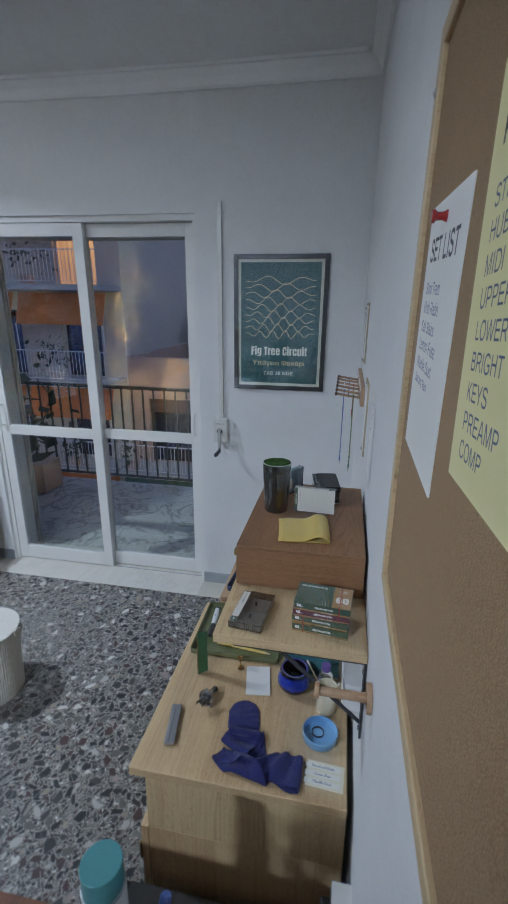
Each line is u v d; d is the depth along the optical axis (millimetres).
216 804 1050
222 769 1046
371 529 990
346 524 1146
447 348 311
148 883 1177
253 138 2273
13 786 1780
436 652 291
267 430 2696
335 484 1263
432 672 298
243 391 2654
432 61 586
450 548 272
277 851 1055
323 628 907
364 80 2123
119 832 1628
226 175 2343
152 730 1145
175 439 2906
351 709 996
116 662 2379
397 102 1150
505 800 172
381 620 696
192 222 2457
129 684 2244
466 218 286
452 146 356
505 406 193
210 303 2544
